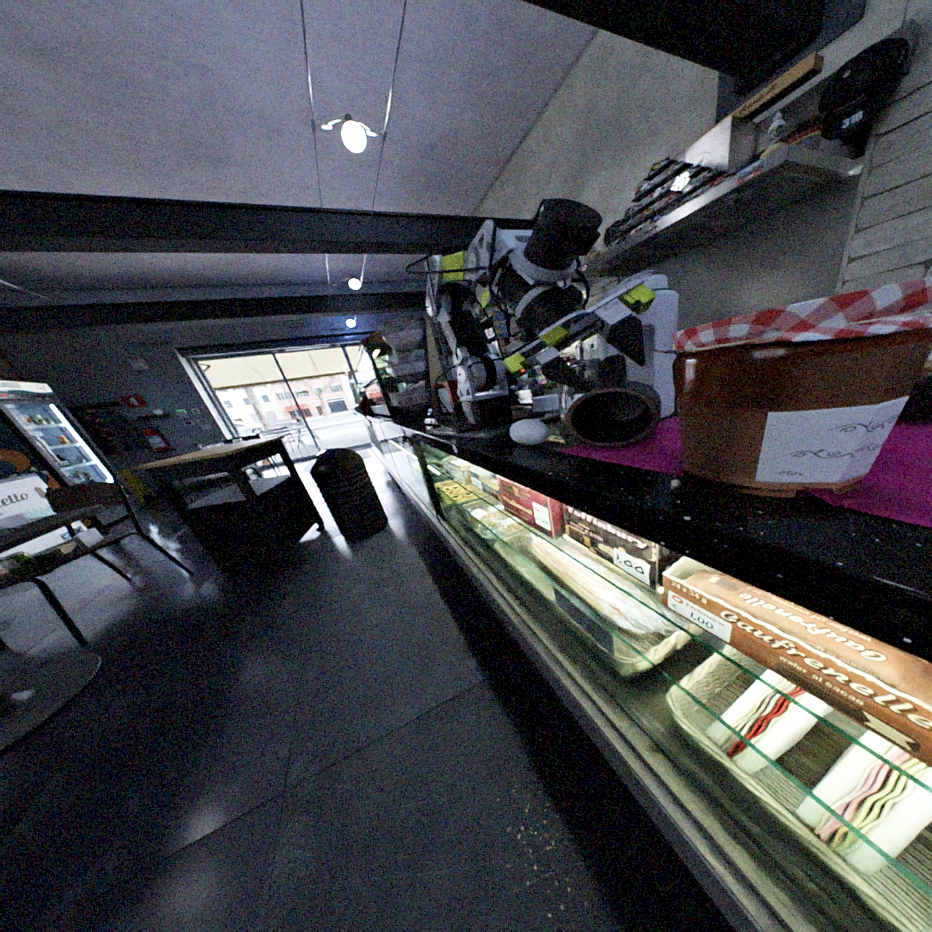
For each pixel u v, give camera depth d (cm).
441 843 48.5
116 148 170.9
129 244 147.4
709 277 147.9
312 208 165.7
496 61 157.9
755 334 12.0
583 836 46.8
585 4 80.5
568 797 51.3
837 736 29.6
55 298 308.4
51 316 228.5
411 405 105.2
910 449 17.0
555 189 204.9
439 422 67.8
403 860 47.4
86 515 99.7
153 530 238.7
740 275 137.5
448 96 172.5
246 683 84.3
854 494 13.7
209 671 90.6
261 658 92.3
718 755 27.0
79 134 160.0
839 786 24.1
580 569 50.0
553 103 184.3
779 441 13.1
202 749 68.8
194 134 170.2
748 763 28.0
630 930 38.4
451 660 80.9
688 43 95.1
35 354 313.3
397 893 44.3
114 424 342.6
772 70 107.5
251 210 156.9
